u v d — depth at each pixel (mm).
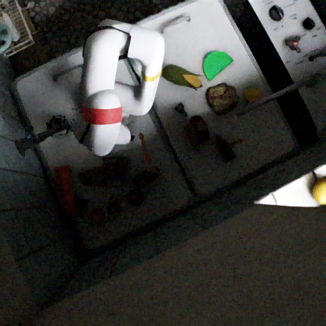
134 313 405
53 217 1134
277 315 239
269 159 1315
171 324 319
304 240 366
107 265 901
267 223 526
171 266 561
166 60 1330
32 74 1304
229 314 281
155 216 1279
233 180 1302
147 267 645
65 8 1985
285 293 267
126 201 1280
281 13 1300
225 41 1347
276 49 1303
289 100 1396
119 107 870
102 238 1265
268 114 1329
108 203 1276
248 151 1314
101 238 1265
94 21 1984
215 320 283
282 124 1328
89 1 1996
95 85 846
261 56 1447
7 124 1091
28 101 1295
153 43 868
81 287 746
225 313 287
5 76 1342
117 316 424
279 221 501
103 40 796
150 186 1288
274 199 773
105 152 925
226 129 1317
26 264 746
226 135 1315
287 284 282
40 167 1269
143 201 1282
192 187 1337
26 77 1302
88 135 909
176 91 1321
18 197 898
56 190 1270
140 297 464
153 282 512
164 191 1288
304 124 1366
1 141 961
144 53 877
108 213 1273
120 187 1283
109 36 807
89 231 1265
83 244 1258
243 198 908
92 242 1262
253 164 1310
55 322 536
